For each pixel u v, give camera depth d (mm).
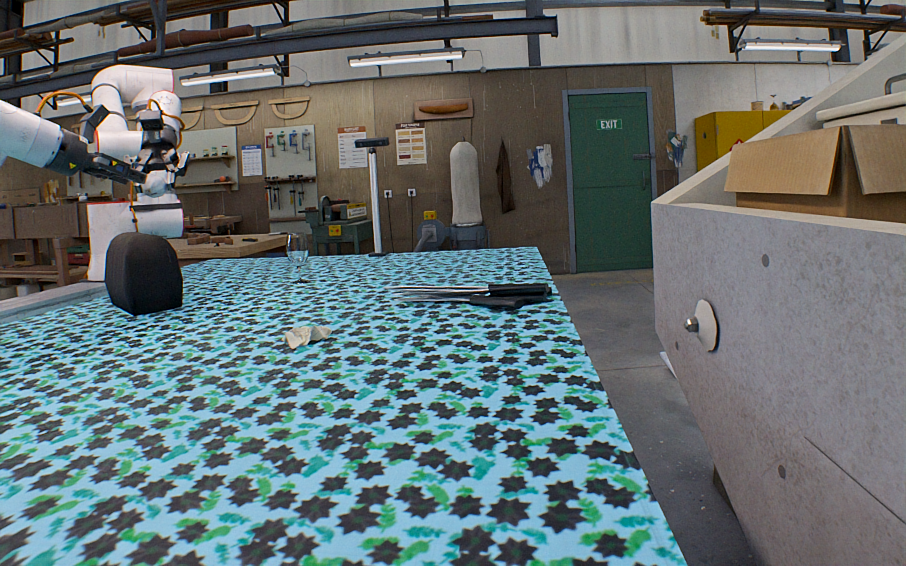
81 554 216
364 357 606
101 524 243
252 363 581
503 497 307
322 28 4570
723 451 519
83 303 900
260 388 500
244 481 317
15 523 237
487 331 704
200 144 5101
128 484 292
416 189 5118
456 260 1423
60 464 303
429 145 5101
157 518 258
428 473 339
